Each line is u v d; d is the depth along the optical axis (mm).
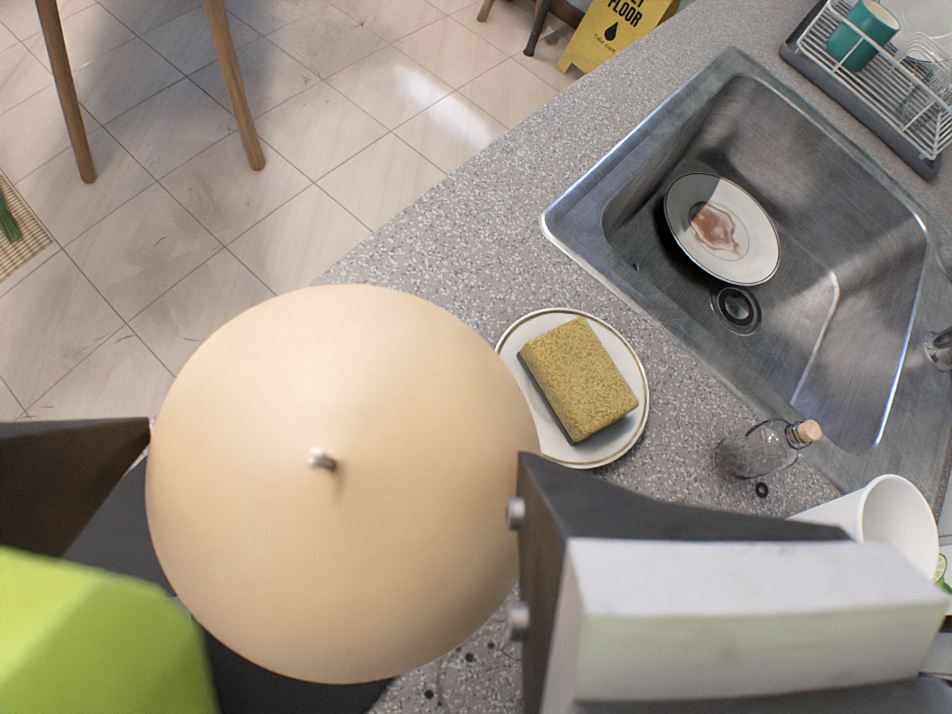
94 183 1379
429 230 465
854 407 565
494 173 509
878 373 568
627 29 1763
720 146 812
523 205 501
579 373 398
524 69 1971
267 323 108
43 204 1316
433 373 105
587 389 395
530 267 474
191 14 1732
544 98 1925
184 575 95
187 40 1674
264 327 107
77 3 1649
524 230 489
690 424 447
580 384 395
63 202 1333
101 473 96
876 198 703
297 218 1483
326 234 1483
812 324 765
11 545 71
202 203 1434
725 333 716
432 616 99
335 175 1571
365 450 93
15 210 1282
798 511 438
